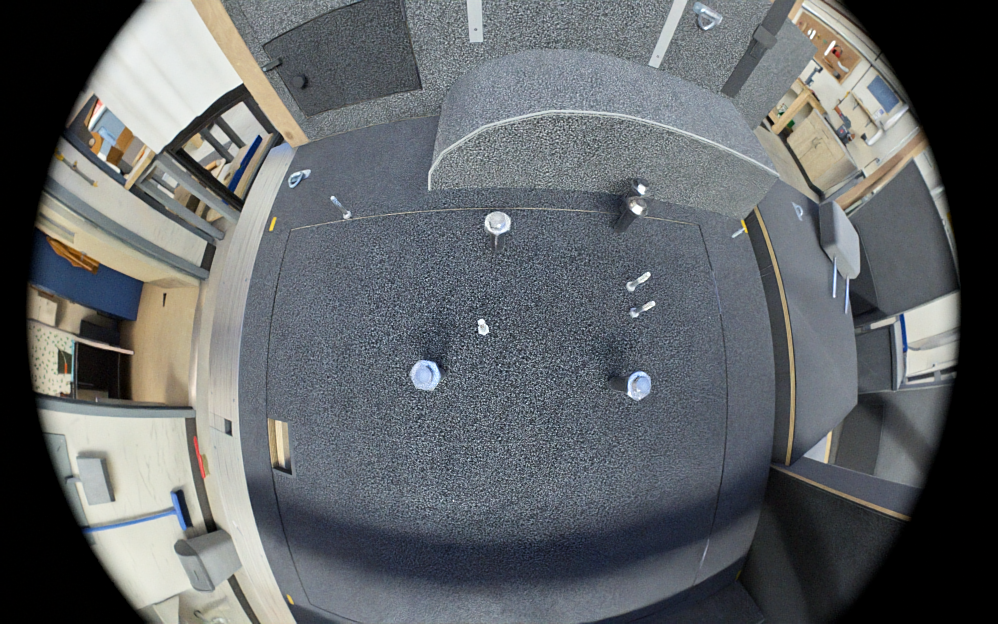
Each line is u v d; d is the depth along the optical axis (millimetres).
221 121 839
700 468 296
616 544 273
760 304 359
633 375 268
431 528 287
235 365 338
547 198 402
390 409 329
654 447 310
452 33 274
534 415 327
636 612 222
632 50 273
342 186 417
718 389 326
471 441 319
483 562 273
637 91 266
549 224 390
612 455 311
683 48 230
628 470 304
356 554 268
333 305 363
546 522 289
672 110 259
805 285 329
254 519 265
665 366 338
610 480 302
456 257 378
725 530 255
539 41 290
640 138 276
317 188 419
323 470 303
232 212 978
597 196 404
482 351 347
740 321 352
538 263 375
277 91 292
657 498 289
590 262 375
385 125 456
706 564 238
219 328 354
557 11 227
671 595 225
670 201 402
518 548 279
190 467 707
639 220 394
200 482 740
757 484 273
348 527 281
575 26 251
